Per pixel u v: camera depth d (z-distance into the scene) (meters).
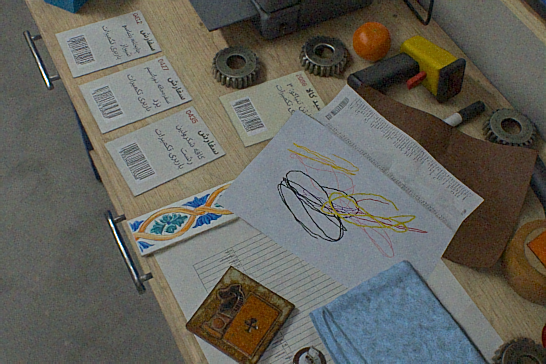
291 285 0.869
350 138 1.005
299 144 0.996
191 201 0.924
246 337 0.816
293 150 0.989
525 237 0.870
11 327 1.703
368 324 0.827
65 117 2.084
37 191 1.931
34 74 2.176
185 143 0.986
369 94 1.030
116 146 0.977
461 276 0.888
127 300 1.758
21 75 2.171
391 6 1.174
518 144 0.994
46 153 2.006
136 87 1.041
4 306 1.733
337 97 1.038
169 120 1.008
